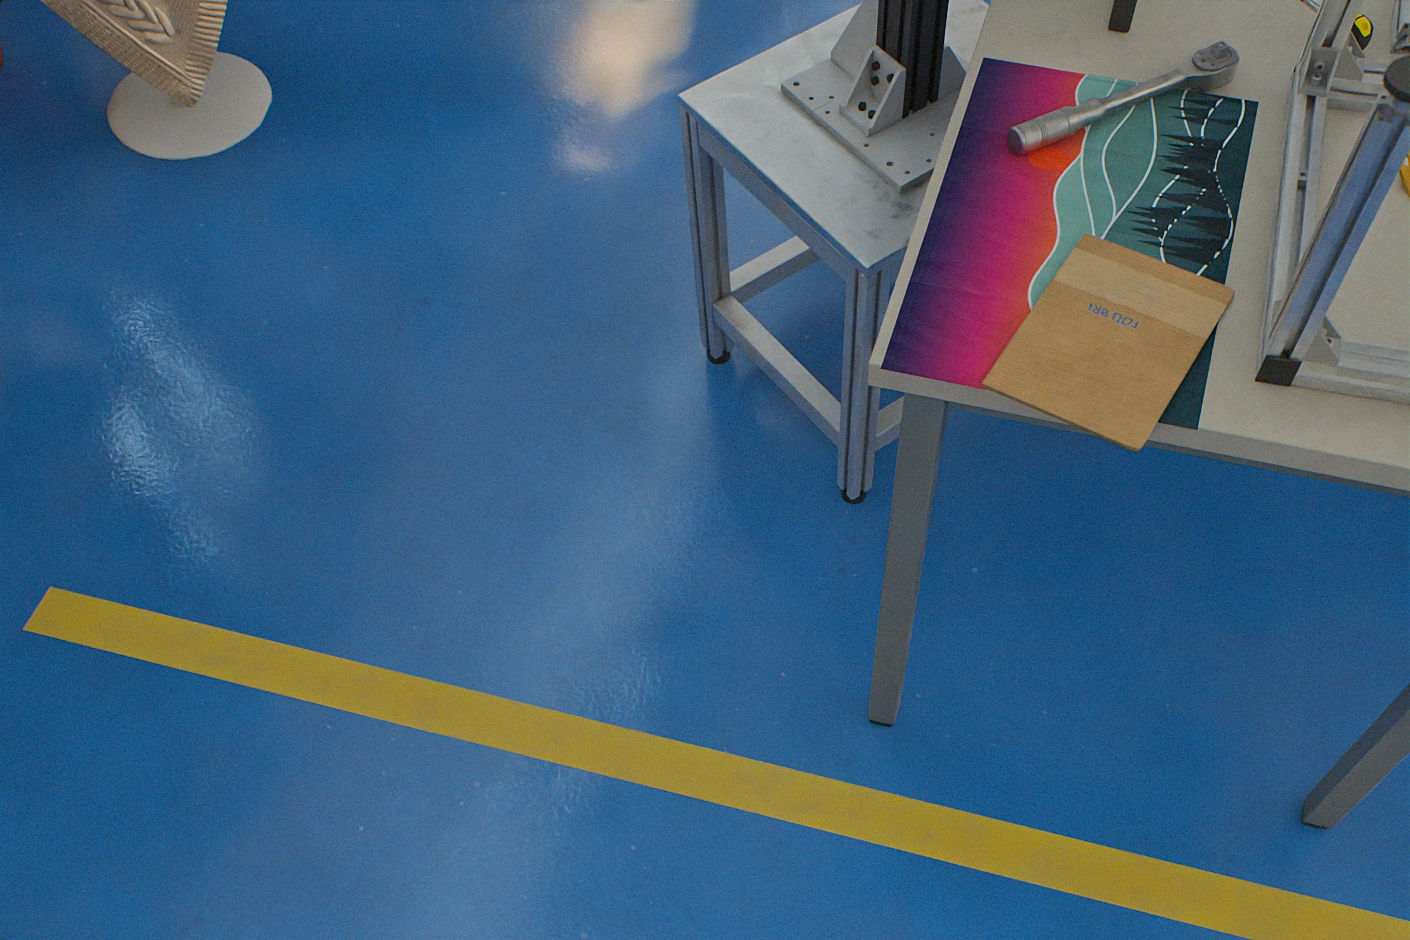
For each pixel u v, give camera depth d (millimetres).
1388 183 902
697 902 1664
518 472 1986
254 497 1970
